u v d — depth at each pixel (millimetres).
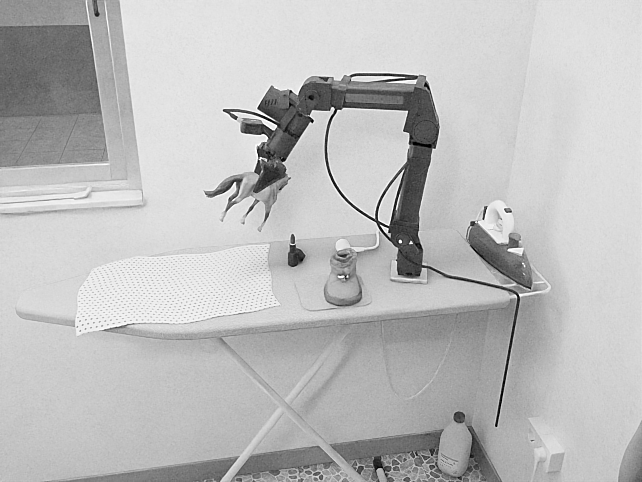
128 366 1944
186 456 2144
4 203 1637
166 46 1554
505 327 1996
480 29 1676
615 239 1430
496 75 1741
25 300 1516
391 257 1713
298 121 1470
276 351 2019
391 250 1746
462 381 2219
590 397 1572
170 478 2161
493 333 2084
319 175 1778
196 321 1450
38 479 2074
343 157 1767
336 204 1827
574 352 1627
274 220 1814
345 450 2251
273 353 2020
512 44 1710
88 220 1715
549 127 1660
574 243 1589
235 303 1514
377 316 1498
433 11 1633
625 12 1339
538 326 1795
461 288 1586
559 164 1628
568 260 1621
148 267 1651
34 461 2039
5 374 1879
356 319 1491
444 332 2108
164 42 1549
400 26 1635
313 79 1446
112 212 1717
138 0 1498
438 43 1673
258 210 1792
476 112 1779
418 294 1560
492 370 2114
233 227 1801
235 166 1722
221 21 1552
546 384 1776
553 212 1673
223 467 2183
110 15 1529
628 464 1296
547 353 1758
